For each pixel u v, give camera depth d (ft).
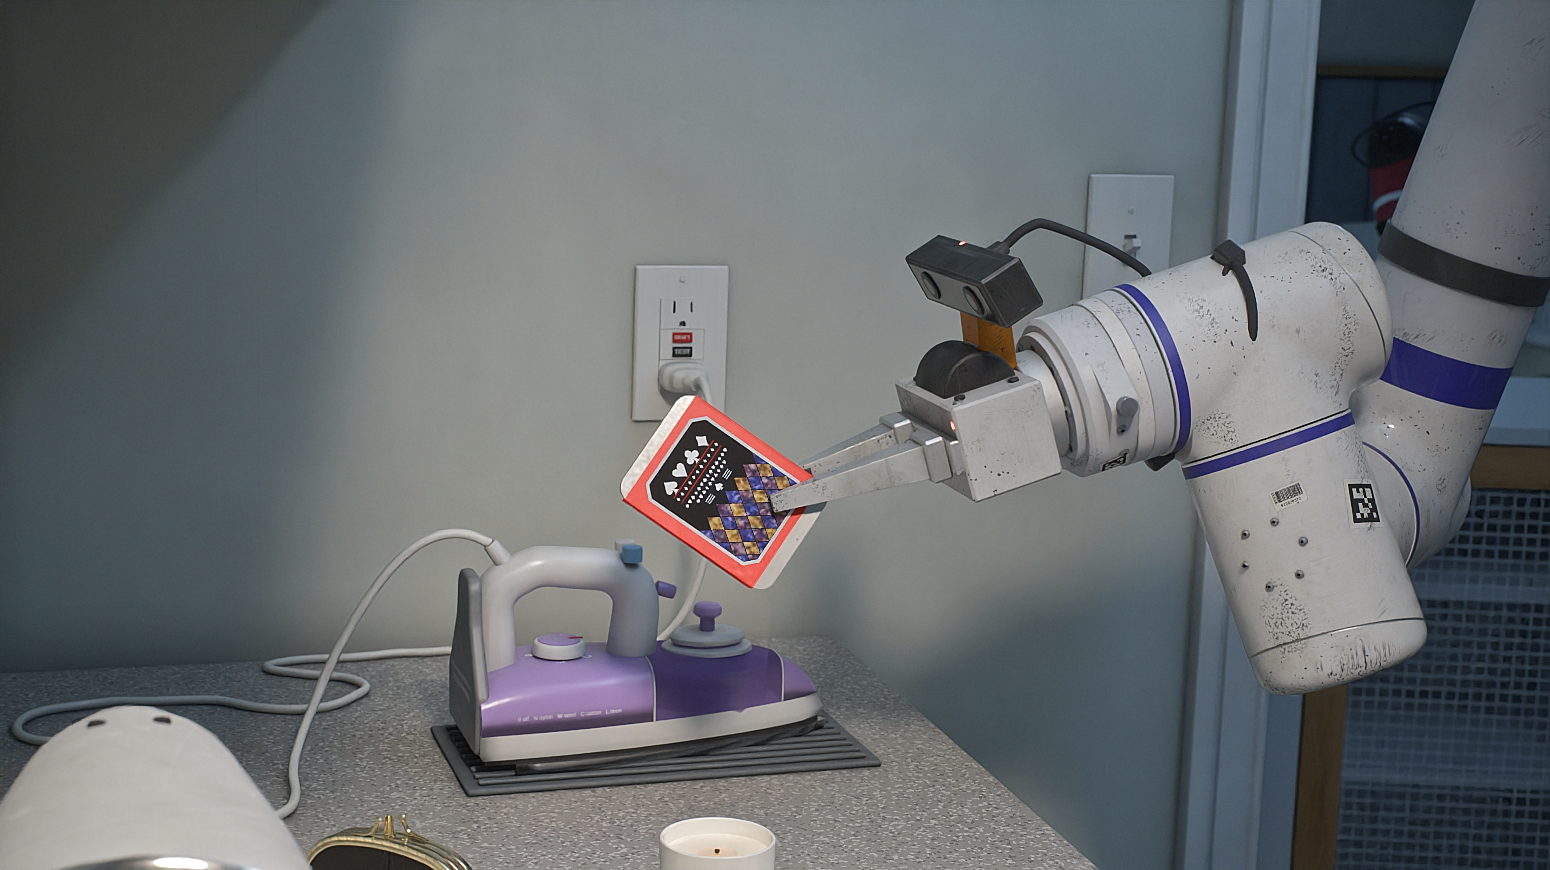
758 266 5.518
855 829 4.321
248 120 5.128
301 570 5.345
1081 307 4.223
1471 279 4.397
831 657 5.479
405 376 5.330
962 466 4.061
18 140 5.003
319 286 5.238
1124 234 5.768
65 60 5.000
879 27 5.494
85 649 5.240
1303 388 4.176
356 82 5.178
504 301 5.362
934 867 4.141
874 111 5.528
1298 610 4.165
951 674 5.857
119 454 5.182
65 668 5.236
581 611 5.552
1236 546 4.221
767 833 3.692
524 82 5.283
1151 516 5.933
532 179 5.328
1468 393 4.481
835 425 5.647
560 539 5.504
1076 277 5.753
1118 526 5.912
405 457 5.364
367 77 5.183
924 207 5.608
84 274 5.091
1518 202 4.352
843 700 5.137
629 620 4.641
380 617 5.417
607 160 5.369
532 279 5.371
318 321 5.251
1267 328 4.170
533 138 5.312
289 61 5.130
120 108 5.049
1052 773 5.989
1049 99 5.647
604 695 4.546
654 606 4.657
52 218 5.051
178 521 5.246
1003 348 4.165
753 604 5.672
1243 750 6.107
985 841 4.281
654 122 5.384
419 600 5.436
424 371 5.340
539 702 4.494
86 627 5.232
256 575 5.318
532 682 4.510
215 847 1.914
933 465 4.071
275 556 5.322
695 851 3.666
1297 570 4.158
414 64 5.207
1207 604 5.962
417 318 5.313
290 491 5.304
